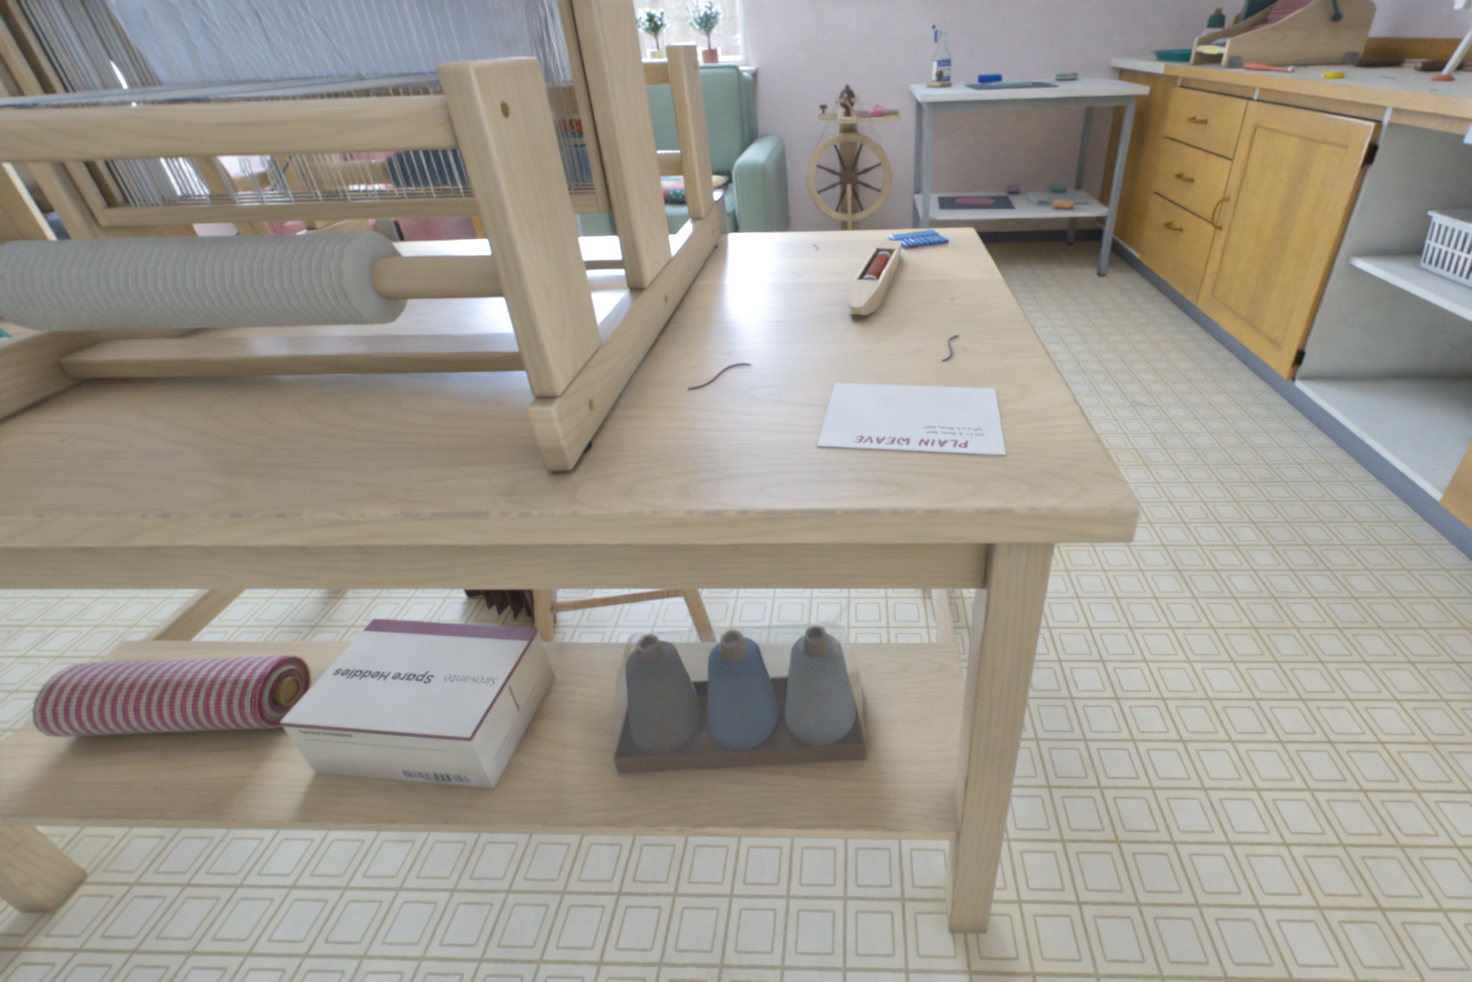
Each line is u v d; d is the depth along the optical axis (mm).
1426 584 1340
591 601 1155
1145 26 3010
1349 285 1734
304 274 491
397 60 708
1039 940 842
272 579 594
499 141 415
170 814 790
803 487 492
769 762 813
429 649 866
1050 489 479
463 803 790
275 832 990
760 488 492
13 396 628
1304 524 1509
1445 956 814
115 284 499
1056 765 1040
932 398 599
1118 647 1231
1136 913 864
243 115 408
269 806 794
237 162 2726
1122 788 1005
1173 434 1852
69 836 995
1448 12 2032
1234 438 1824
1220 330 2347
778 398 612
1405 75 1739
